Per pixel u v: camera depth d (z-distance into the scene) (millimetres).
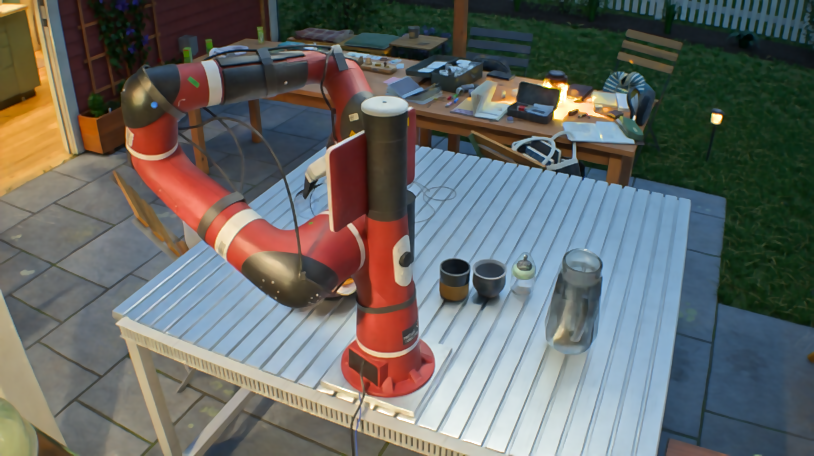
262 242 1147
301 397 1374
